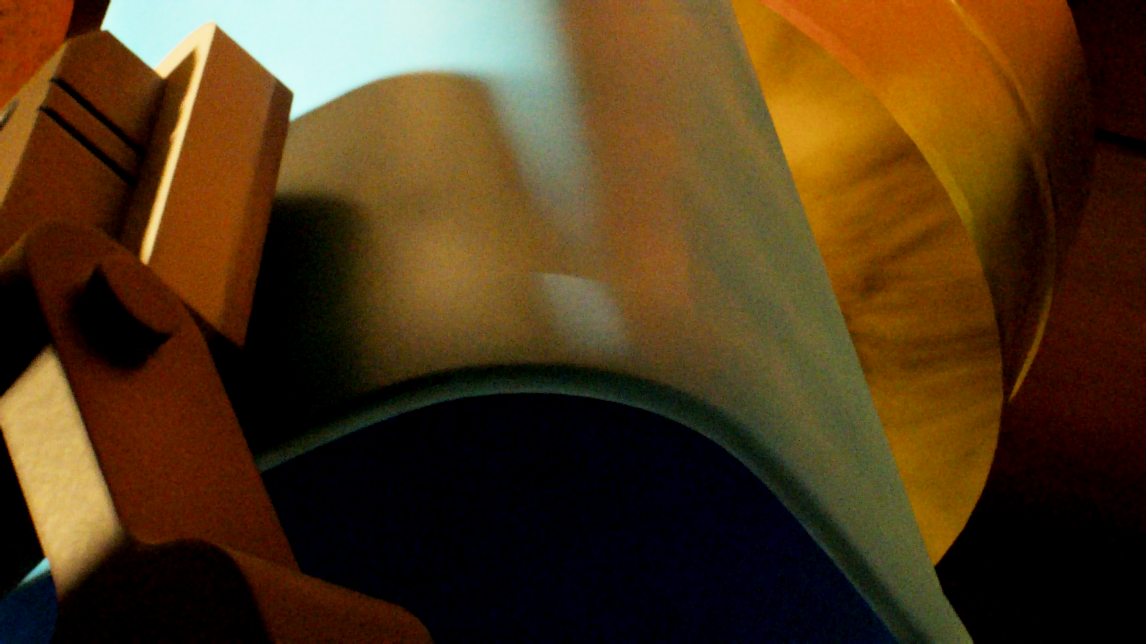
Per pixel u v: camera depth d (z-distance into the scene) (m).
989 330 0.468
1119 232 0.602
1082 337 0.617
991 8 0.499
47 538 0.122
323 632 0.117
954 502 0.487
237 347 0.144
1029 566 0.641
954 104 0.475
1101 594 0.637
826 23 0.459
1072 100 0.522
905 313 0.469
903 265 0.465
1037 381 0.626
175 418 0.131
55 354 0.126
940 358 0.472
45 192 0.148
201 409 0.134
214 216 0.153
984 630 0.621
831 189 0.461
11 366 0.128
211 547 0.117
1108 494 0.636
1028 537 0.648
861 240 0.464
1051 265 0.510
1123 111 0.588
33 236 0.132
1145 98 0.585
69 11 0.616
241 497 0.130
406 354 0.155
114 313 0.131
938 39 0.479
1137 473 0.631
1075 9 0.580
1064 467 0.636
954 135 0.470
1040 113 0.505
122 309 0.131
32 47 0.600
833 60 0.452
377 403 0.152
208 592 0.116
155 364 0.133
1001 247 0.478
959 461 0.482
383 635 0.121
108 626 0.118
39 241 0.132
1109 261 0.606
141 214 0.151
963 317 0.468
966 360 0.472
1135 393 0.621
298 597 0.117
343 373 0.155
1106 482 0.635
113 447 0.124
